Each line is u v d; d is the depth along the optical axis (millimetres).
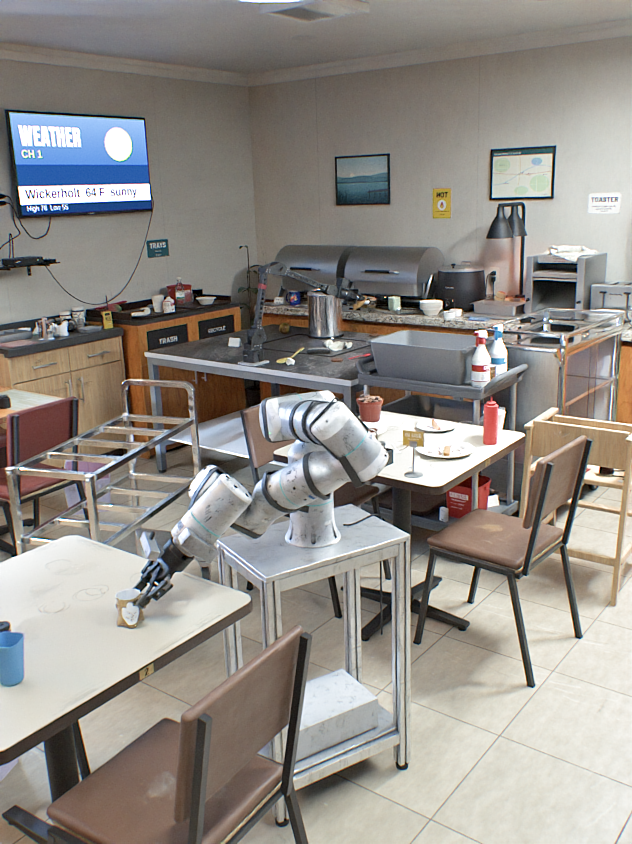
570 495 3114
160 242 6202
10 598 2155
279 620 2195
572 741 2681
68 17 4318
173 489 5095
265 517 2030
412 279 5654
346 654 2738
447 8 4421
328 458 1923
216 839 1732
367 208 6315
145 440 5665
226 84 6521
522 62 5355
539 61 5289
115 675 1792
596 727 2746
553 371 4074
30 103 5199
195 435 3624
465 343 4123
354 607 2681
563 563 3247
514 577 2931
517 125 5472
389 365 4014
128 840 1725
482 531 3195
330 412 1850
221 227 6697
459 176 5803
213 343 5407
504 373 3742
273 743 2286
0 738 1596
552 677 3031
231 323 6151
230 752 1663
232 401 6273
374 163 6176
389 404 4200
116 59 5612
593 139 5204
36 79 5209
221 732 1605
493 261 5801
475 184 5746
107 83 5635
